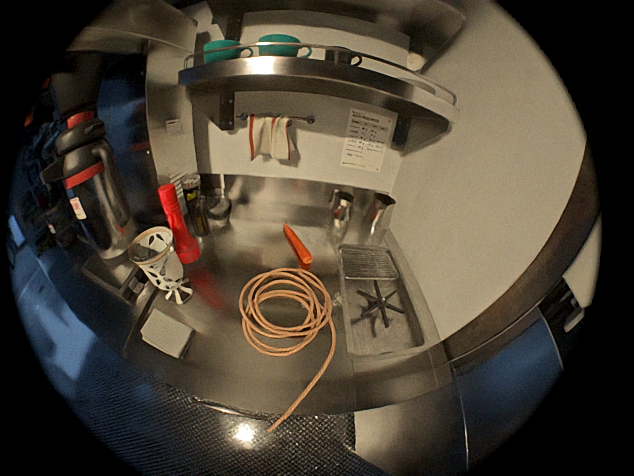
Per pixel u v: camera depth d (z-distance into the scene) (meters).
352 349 0.245
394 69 0.339
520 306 0.100
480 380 0.132
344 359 0.231
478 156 0.210
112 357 0.489
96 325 0.149
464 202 0.260
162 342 0.188
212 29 0.253
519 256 0.124
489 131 0.168
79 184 0.137
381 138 0.483
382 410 0.382
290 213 0.580
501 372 0.096
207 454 0.265
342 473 0.248
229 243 0.430
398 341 0.279
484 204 0.207
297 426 0.532
